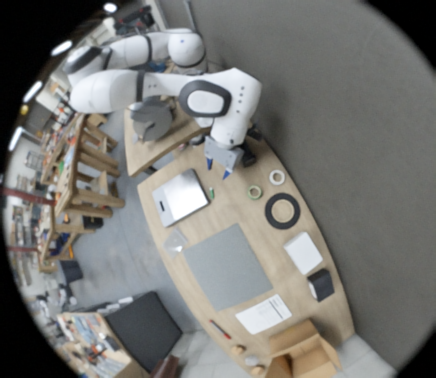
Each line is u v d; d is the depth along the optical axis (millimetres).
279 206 522
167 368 441
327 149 271
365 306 282
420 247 88
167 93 281
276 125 428
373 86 88
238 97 239
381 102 93
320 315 421
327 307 425
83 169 1786
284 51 178
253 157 506
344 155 229
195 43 211
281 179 533
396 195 135
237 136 319
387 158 131
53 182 1640
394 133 99
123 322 630
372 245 229
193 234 529
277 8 83
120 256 1398
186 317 1215
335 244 418
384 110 96
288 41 147
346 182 260
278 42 167
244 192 542
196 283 494
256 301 464
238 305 466
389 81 59
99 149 1391
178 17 331
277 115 384
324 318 414
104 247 1441
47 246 706
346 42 68
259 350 408
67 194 641
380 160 147
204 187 558
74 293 1325
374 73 72
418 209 92
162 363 534
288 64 201
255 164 558
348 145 205
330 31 70
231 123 289
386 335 131
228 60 389
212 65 551
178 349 829
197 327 1182
